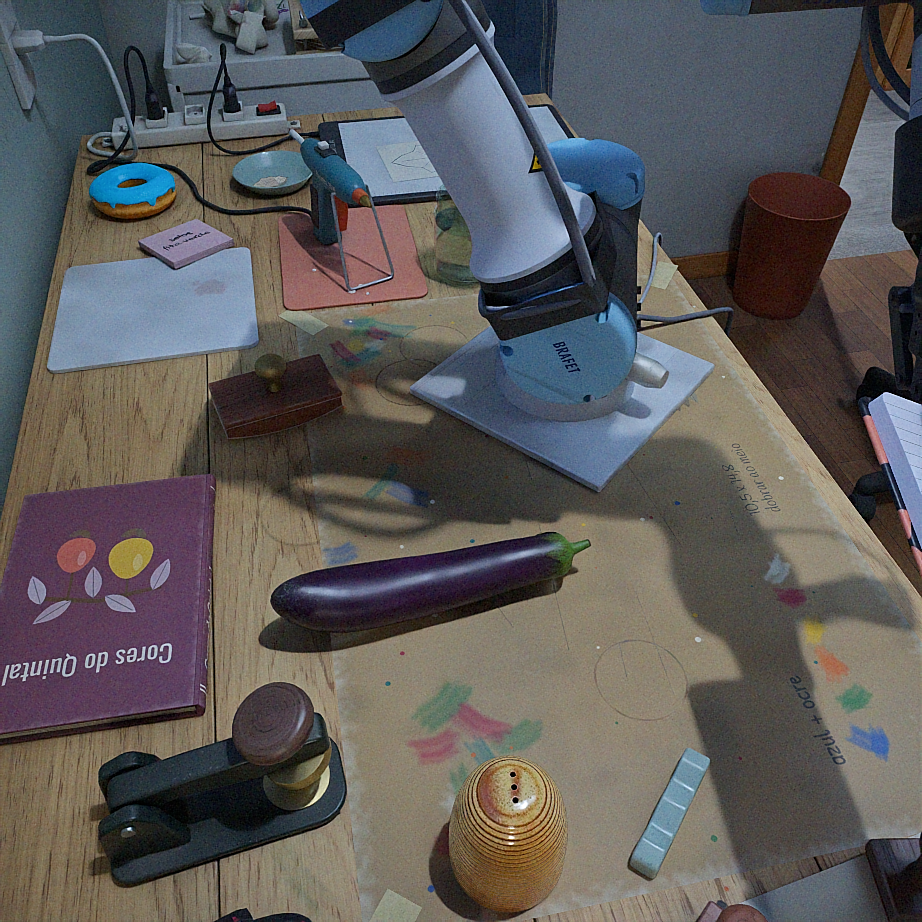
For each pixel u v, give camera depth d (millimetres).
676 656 590
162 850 492
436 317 876
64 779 529
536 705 564
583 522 678
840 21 1903
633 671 582
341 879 487
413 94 479
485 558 600
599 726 553
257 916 473
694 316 869
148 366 821
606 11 1778
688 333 856
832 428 1873
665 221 2162
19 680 562
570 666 585
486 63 484
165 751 542
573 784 526
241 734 465
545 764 535
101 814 514
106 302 889
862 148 2858
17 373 825
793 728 552
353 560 651
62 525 658
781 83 1974
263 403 741
